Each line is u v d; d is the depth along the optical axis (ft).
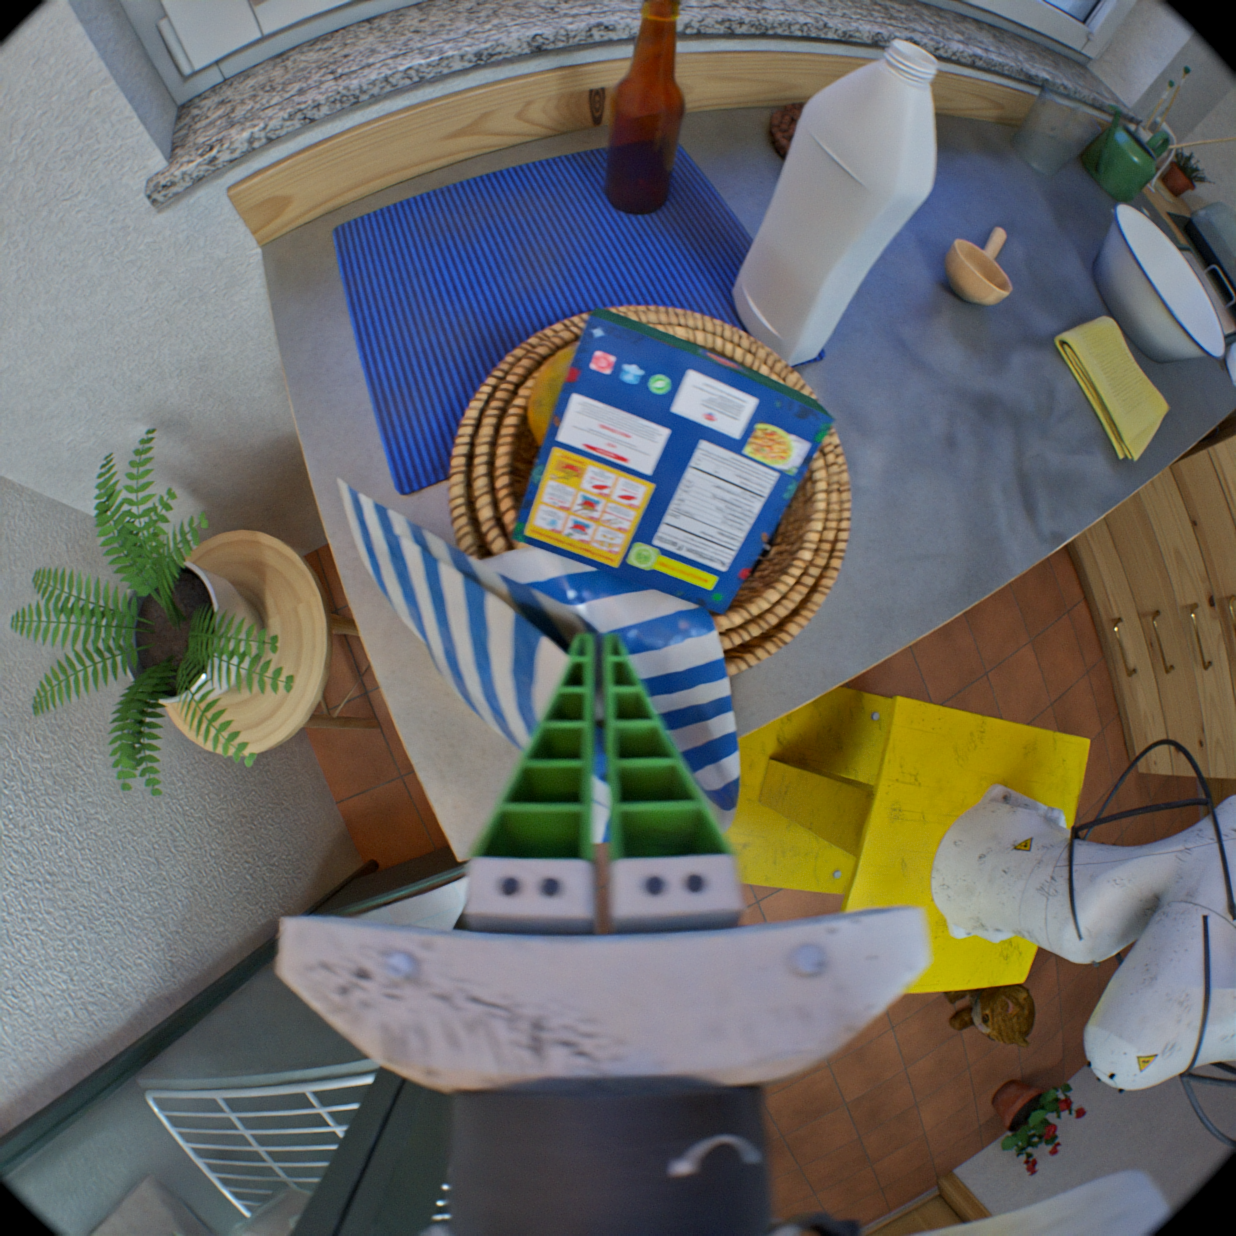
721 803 1.159
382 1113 0.692
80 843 1.409
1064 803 1.798
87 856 1.415
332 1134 1.659
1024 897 1.279
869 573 1.348
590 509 0.995
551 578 1.082
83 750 1.641
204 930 1.877
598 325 0.810
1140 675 3.709
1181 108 1.221
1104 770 4.189
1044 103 1.535
